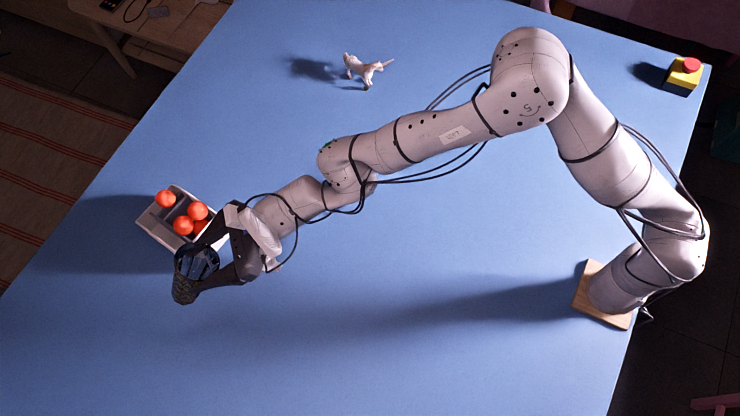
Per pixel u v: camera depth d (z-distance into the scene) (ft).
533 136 4.133
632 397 5.836
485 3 4.723
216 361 3.523
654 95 4.242
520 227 3.823
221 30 4.727
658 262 2.397
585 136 2.192
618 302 3.245
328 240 3.846
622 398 5.836
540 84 1.840
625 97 4.246
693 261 2.517
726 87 7.463
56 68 8.139
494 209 3.891
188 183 4.094
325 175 2.575
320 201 2.636
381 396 3.386
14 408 3.454
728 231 6.582
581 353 3.442
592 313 3.499
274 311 3.646
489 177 4.002
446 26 4.633
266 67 4.531
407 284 3.684
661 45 7.818
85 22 7.294
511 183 3.973
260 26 4.726
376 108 4.307
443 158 4.087
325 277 3.731
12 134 7.639
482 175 4.011
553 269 3.683
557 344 3.472
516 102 1.910
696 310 6.198
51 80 8.046
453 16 4.677
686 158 7.027
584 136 2.193
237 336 3.586
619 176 2.215
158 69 8.044
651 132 4.102
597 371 3.392
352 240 3.838
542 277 3.663
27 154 7.485
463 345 3.496
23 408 3.451
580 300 3.539
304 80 4.456
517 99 1.899
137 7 6.528
